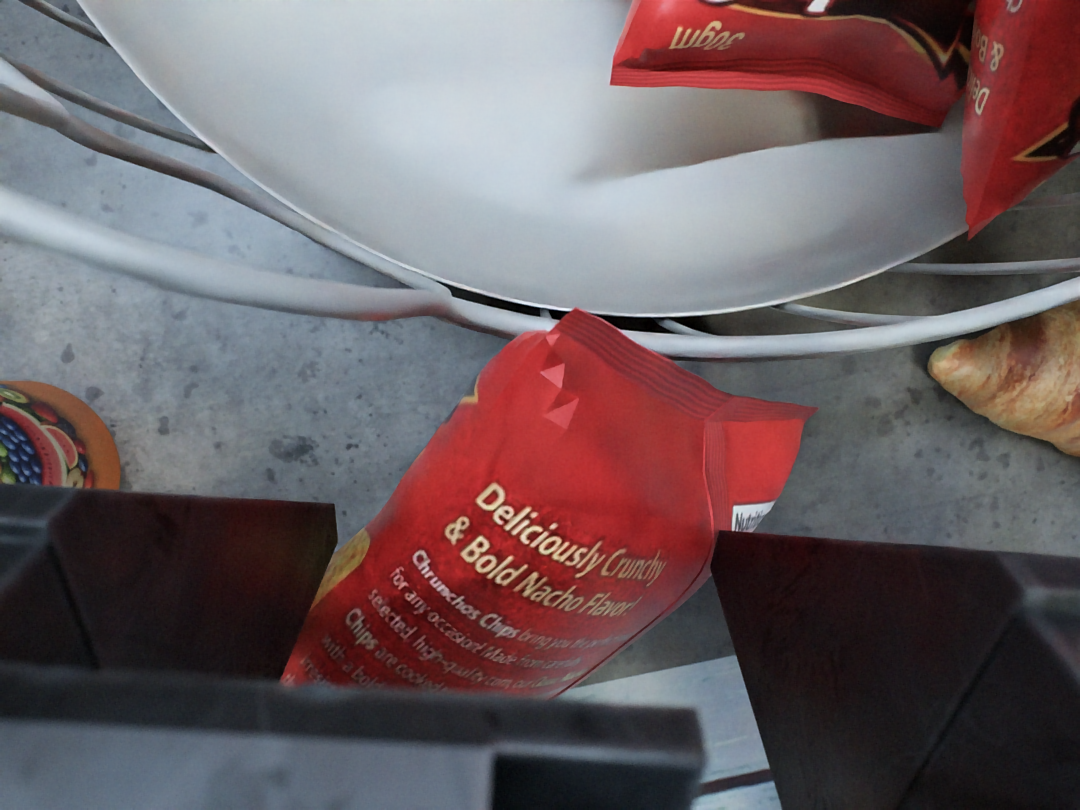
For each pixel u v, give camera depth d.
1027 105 0.158
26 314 0.244
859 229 0.237
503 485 0.111
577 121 0.240
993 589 0.065
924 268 0.199
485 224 0.240
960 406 0.265
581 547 0.118
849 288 0.257
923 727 0.074
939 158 0.240
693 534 0.146
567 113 0.239
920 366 0.262
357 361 0.251
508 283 0.225
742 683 0.278
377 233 0.222
